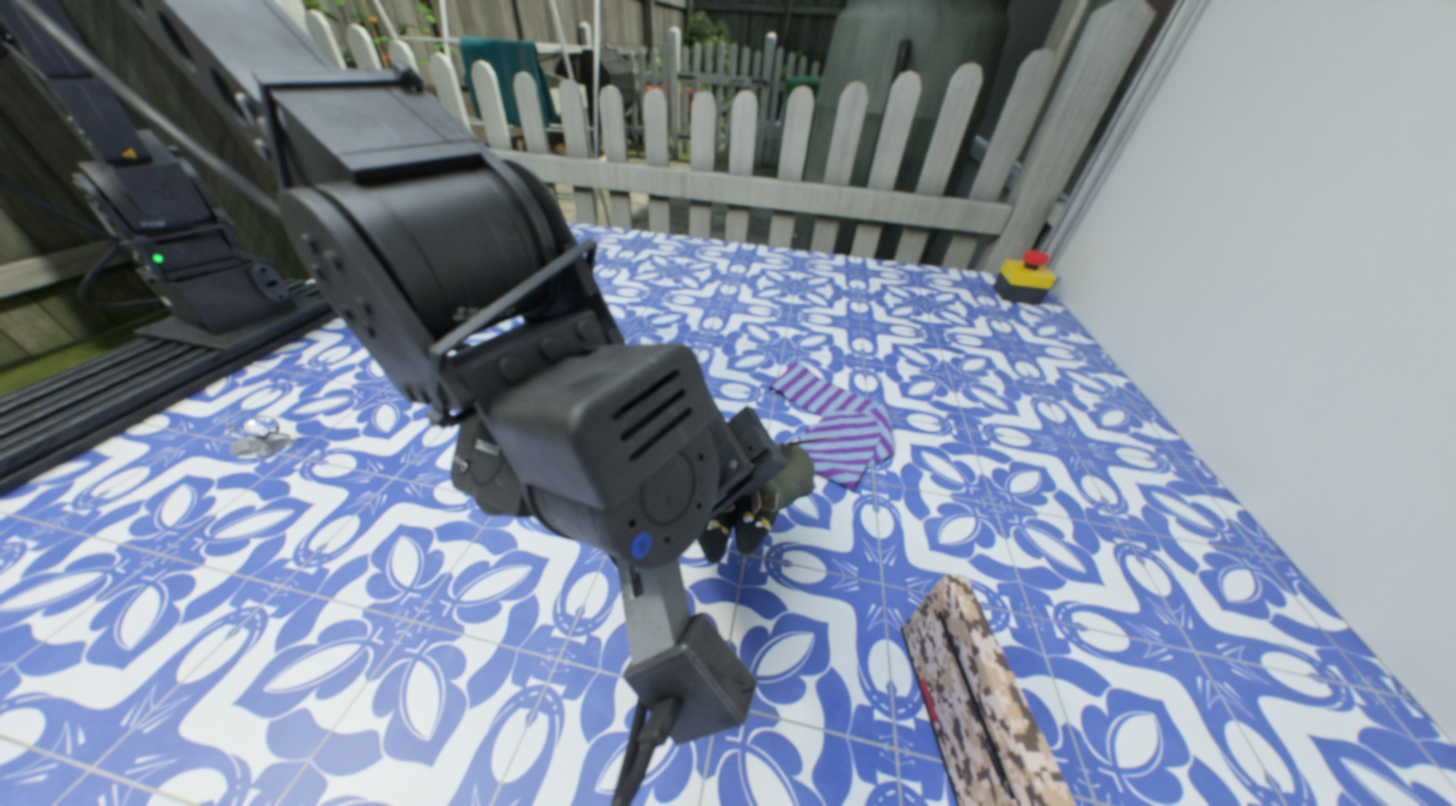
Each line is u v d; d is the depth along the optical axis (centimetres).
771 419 52.1
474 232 14.4
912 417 53.6
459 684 29.6
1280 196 46.7
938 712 28.0
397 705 28.5
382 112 14.4
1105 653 33.1
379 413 49.8
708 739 27.9
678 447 14.1
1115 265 69.2
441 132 15.0
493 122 131.8
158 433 45.9
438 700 28.8
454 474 19.8
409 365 14.3
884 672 31.3
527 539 38.3
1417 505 33.0
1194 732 29.4
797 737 28.2
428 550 37.0
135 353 51.5
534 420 12.3
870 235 126.6
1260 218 48.3
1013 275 78.1
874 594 35.8
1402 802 27.0
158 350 51.9
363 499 40.7
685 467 15.6
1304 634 34.9
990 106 189.3
